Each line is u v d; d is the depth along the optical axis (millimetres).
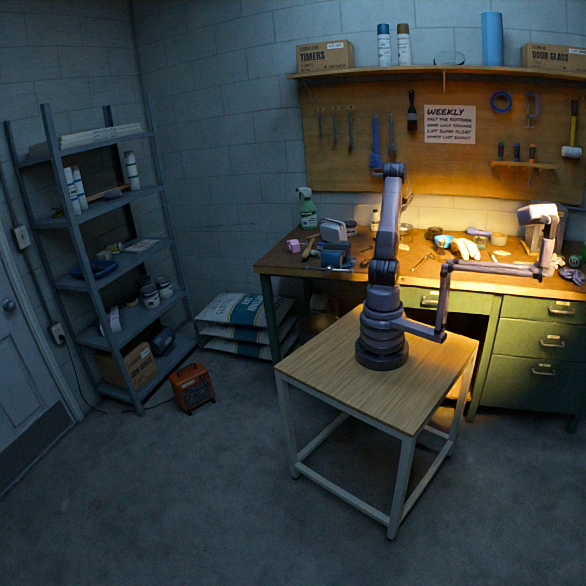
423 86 1765
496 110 1636
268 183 2378
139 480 1738
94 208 1801
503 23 1466
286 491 1656
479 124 1753
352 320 1631
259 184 2403
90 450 1921
